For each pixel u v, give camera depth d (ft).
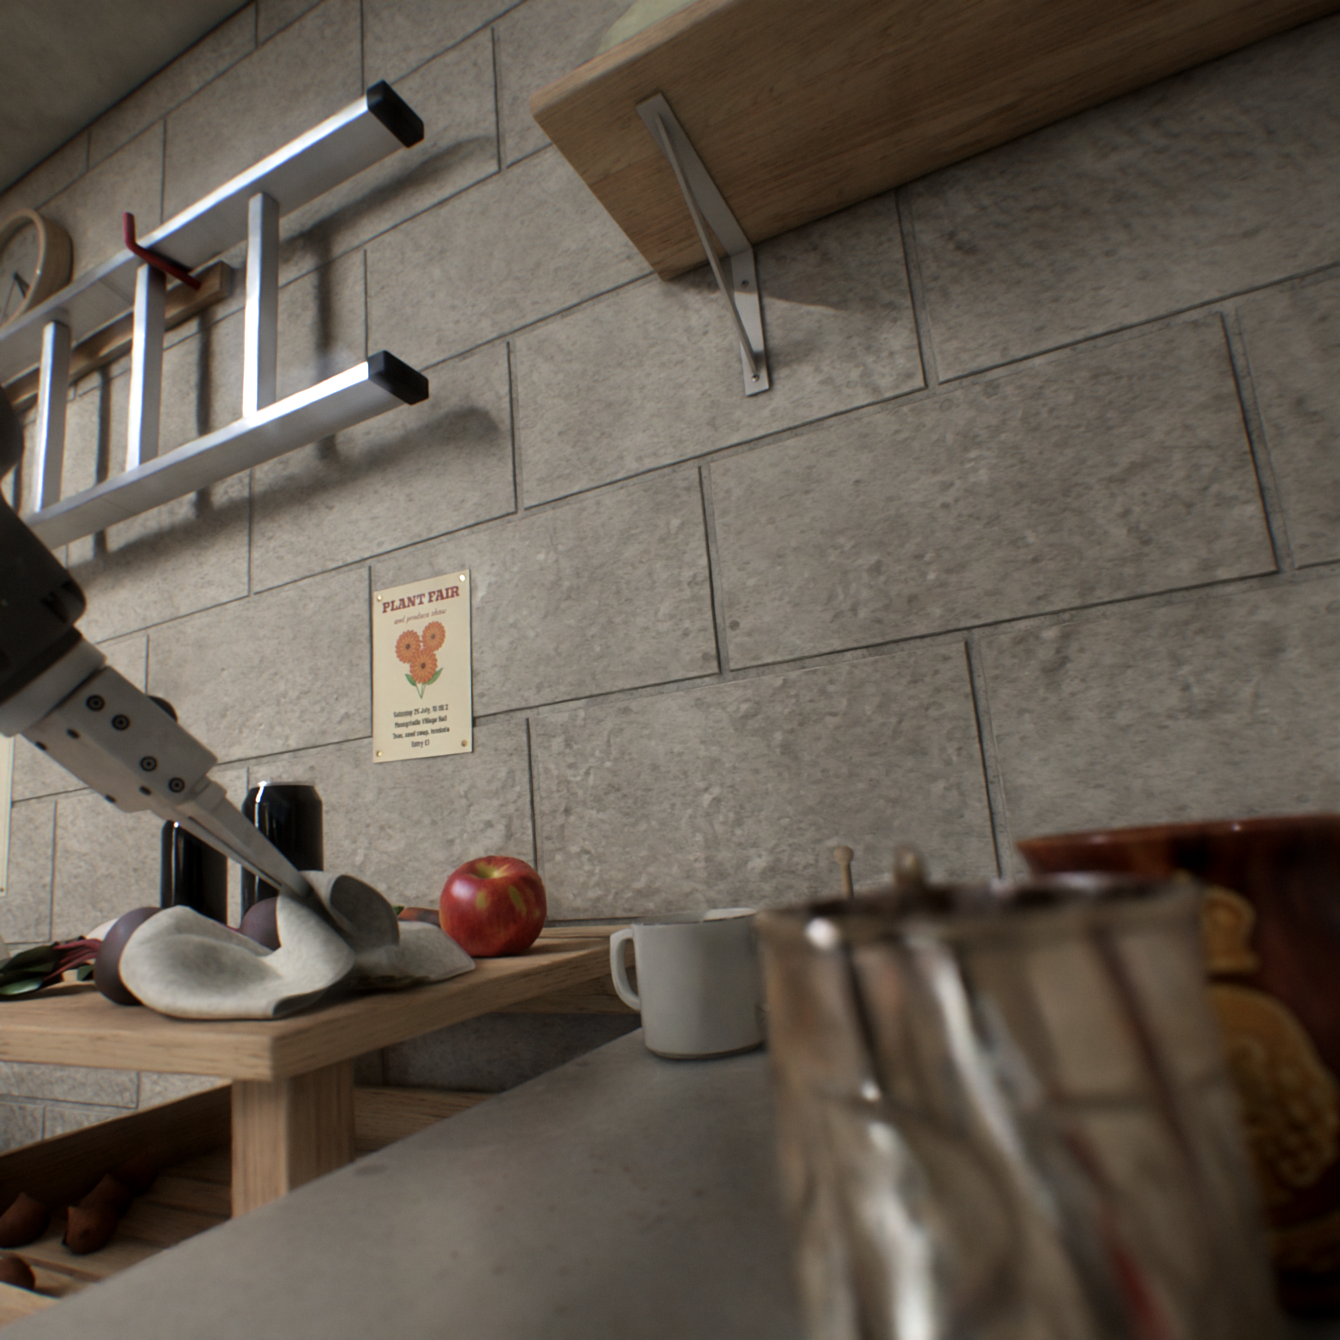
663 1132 1.123
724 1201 0.886
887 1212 0.363
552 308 3.068
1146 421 2.134
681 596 2.681
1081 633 2.144
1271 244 2.054
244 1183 1.233
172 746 1.431
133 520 4.122
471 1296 0.731
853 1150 0.378
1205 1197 0.358
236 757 3.555
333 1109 1.282
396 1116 2.746
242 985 1.478
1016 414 2.282
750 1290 0.703
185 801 1.482
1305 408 1.982
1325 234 2.005
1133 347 2.169
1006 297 2.332
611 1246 0.804
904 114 2.250
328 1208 0.952
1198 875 0.627
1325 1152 0.551
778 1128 0.448
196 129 4.304
